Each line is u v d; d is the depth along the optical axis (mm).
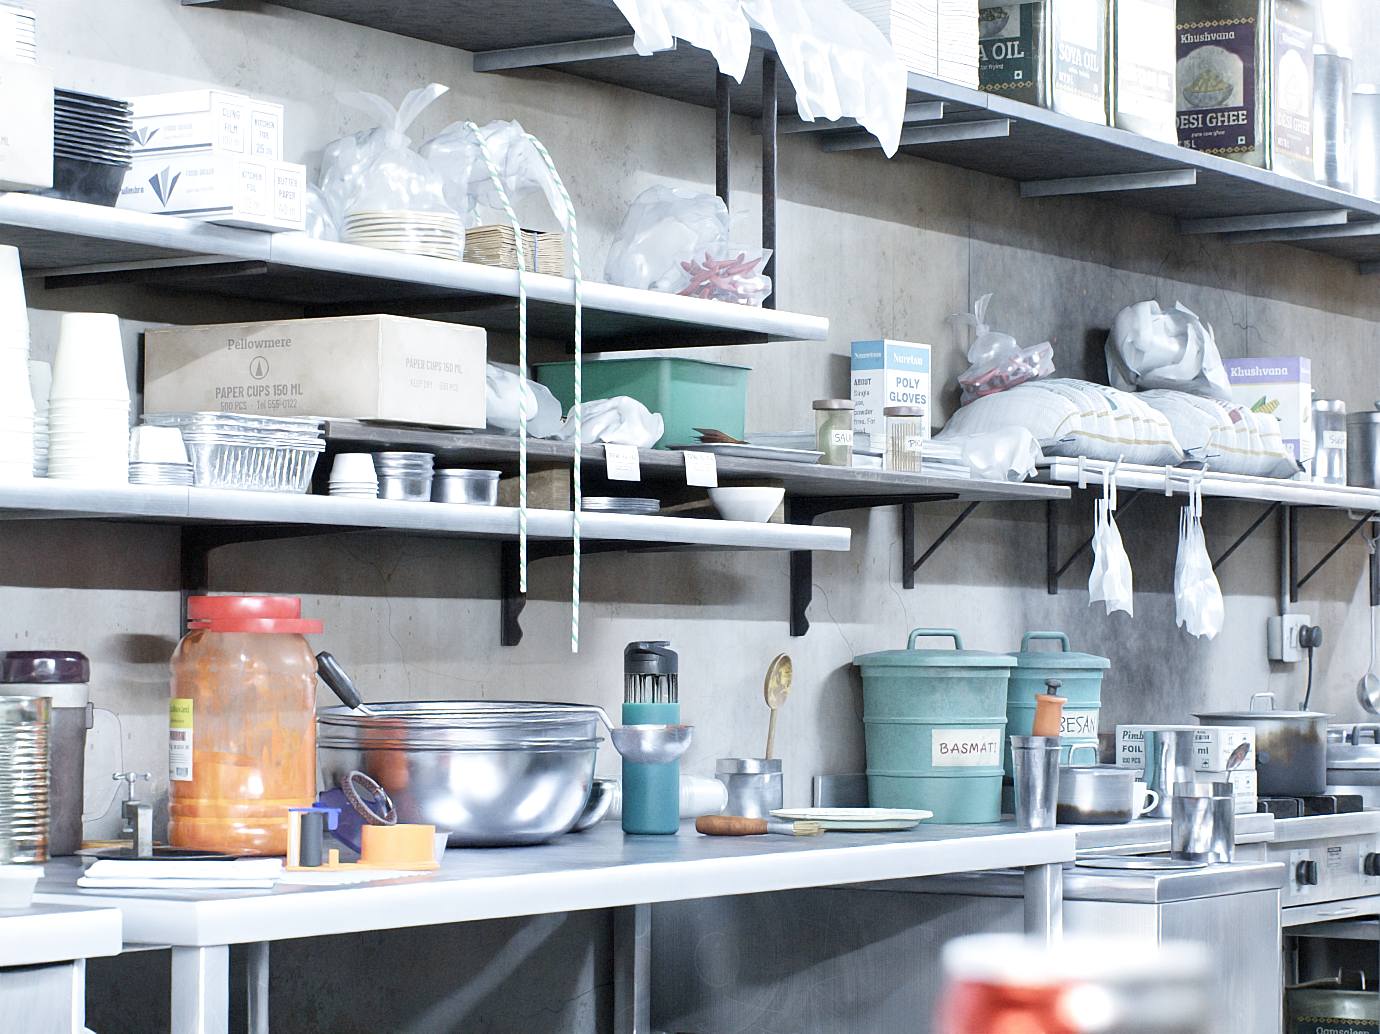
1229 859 4887
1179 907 4635
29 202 3517
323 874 3555
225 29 4327
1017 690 5592
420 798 4035
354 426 3966
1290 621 6804
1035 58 5488
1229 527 6679
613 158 5012
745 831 4369
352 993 4496
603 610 4971
